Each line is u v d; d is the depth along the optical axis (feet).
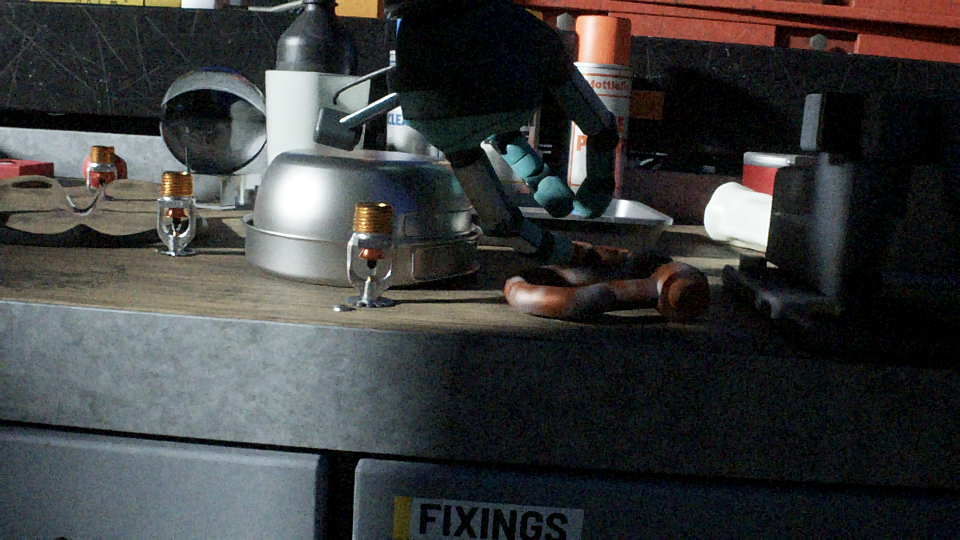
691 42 3.080
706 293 1.461
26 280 1.511
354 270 1.623
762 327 1.544
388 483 1.386
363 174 1.641
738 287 1.794
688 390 1.368
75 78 3.149
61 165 3.161
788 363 1.357
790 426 1.373
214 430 1.397
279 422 1.392
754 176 2.754
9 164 2.875
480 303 1.587
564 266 1.666
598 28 2.798
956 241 1.160
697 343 1.402
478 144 1.574
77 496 1.404
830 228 1.599
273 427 1.394
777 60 3.079
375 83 3.127
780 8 3.357
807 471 1.384
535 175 1.878
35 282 1.502
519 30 1.510
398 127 2.859
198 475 1.393
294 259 1.640
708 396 1.368
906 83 3.079
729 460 1.384
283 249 1.650
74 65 3.142
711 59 3.085
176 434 1.400
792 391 1.364
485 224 1.675
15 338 1.382
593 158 1.735
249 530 1.405
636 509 1.383
